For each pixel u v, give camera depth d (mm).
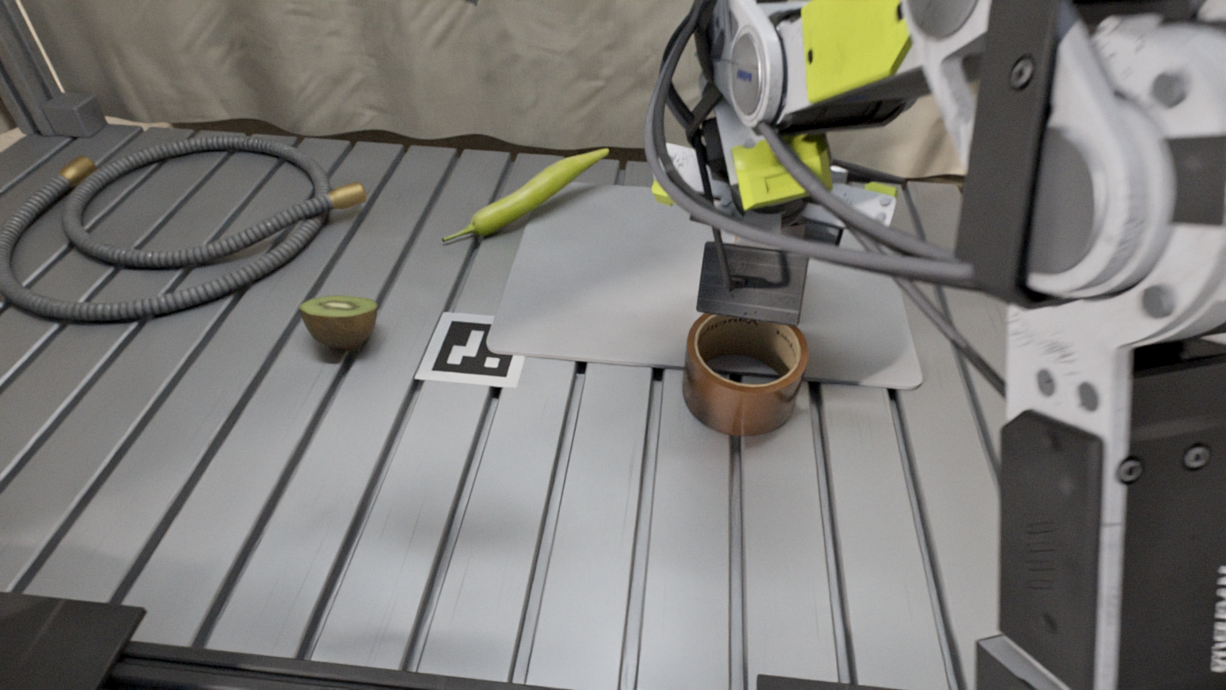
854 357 613
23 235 713
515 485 518
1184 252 166
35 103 823
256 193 791
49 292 654
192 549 476
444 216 754
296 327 629
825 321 645
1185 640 213
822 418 574
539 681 422
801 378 538
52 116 835
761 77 341
